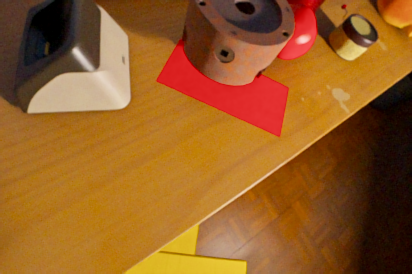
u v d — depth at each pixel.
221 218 0.887
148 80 0.213
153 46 0.230
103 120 0.186
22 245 0.139
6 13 0.197
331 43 0.320
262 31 0.173
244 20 0.172
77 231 0.152
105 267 0.148
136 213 0.167
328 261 0.945
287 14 0.186
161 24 0.245
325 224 1.009
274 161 0.219
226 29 0.156
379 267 1.005
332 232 1.004
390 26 0.411
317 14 0.348
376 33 0.299
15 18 0.198
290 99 0.258
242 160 0.210
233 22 0.167
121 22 0.231
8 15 0.197
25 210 0.147
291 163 1.082
